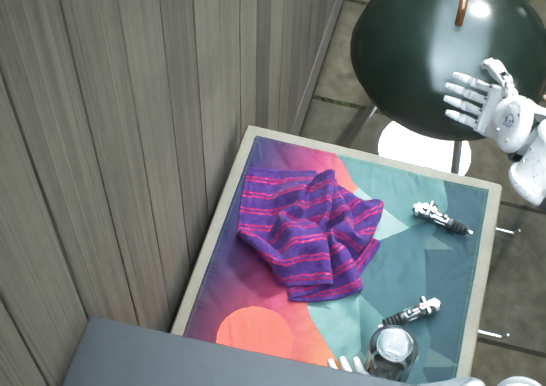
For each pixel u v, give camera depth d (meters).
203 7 1.272
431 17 1.923
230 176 1.656
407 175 1.664
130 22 0.982
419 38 1.909
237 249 1.571
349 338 1.482
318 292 1.521
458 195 1.642
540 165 1.126
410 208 1.623
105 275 1.120
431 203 1.593
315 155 1.684
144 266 1.303
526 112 1.166
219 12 1.380
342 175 1.661
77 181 0.939
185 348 1.021
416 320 1.501
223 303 1.513
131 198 1.153
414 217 1.613
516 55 1.904
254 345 1.471
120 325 1.047
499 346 2.396
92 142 0.955
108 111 0.982
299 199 1.569
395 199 1.634
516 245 2.568
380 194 1.639
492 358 2.374
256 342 1.474
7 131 0.741
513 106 1.195
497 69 1.303
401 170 1.670
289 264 1.509
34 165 0.818
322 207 1.589
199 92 1.381
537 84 1.945
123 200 1.121
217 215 1.609
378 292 1.530
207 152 1.539
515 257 2.546
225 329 1.487
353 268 1.522
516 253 2.553
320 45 2.779
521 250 2.559
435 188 1.649
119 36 0.956
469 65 1.877
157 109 1.174
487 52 1.888
